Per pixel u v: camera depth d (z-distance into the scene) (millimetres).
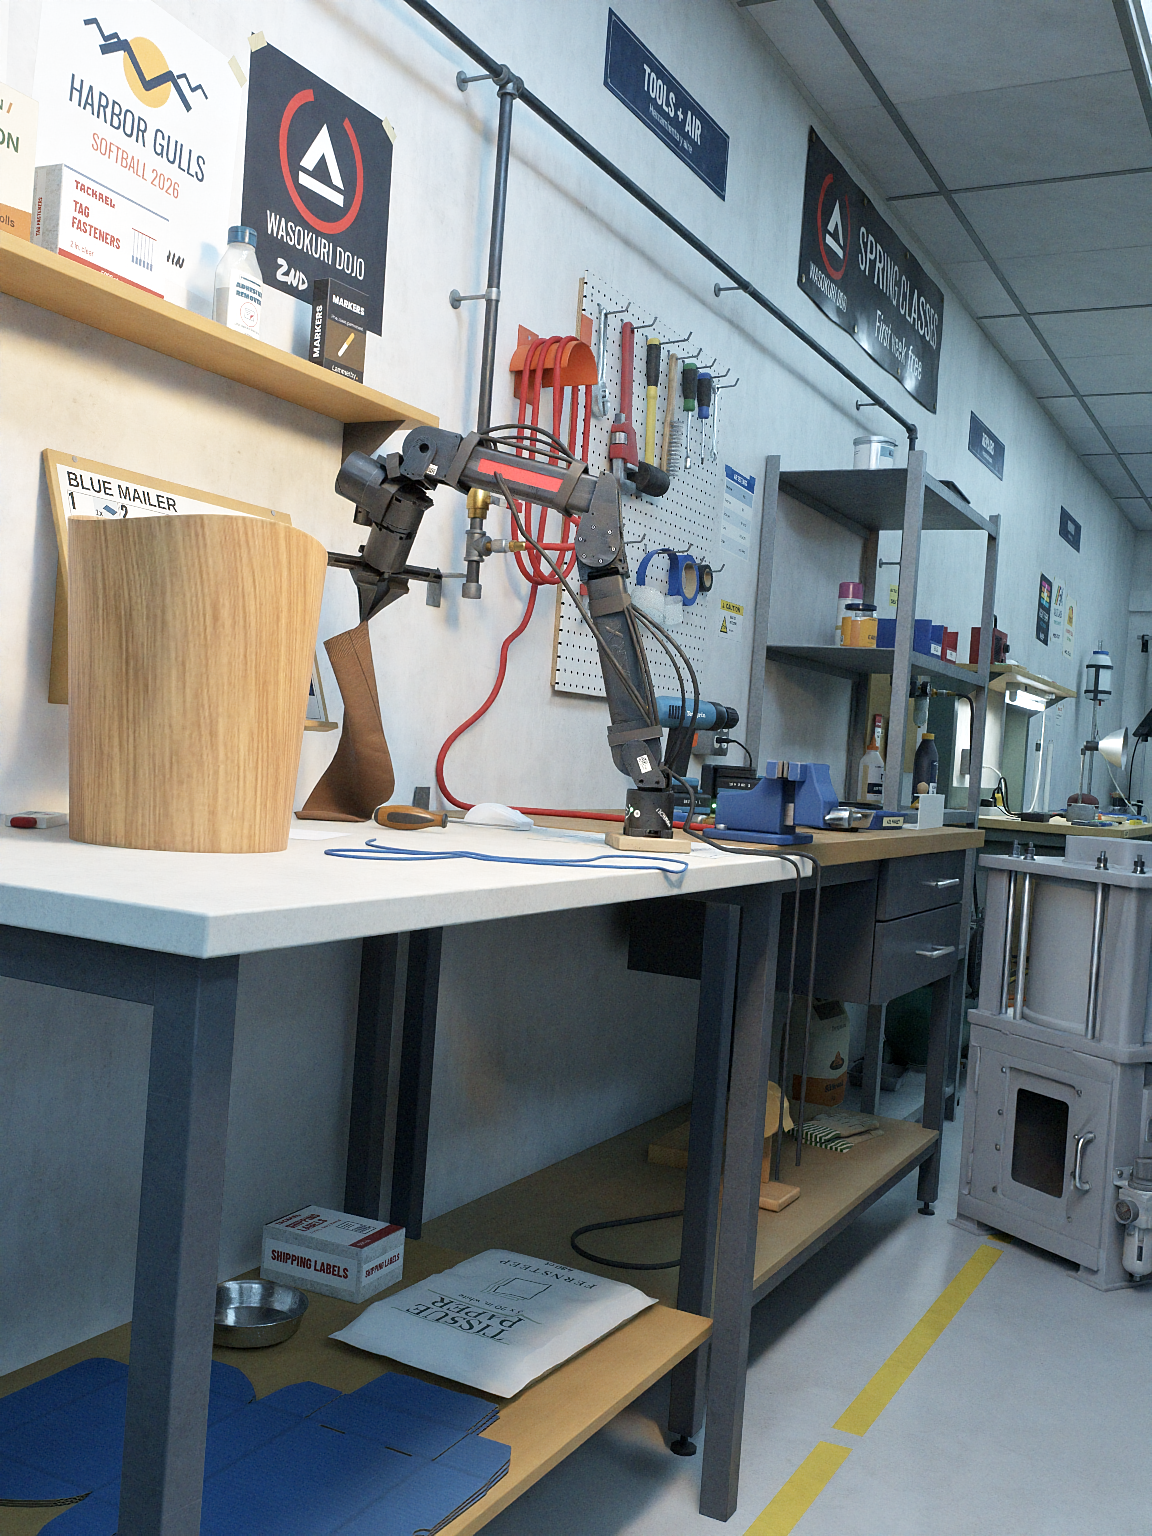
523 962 2780
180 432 1885
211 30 1884
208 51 1882
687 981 3495
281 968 2141
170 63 1825
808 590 4067
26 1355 1763
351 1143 2255
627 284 2968
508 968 2731
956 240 4707
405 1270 2110
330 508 2168
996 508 6056
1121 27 3308
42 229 1577
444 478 1840
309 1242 2007
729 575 3552
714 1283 2287
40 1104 1756
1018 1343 2651
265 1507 1427
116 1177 1875
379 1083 2252
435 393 2389
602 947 3076
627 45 2889
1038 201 4342
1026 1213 3138
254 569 1348
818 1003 3821
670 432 3087
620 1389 1768
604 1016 3107
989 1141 3239
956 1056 4336
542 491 1831
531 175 2608
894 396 4665
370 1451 1553
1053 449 7051
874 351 4412
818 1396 2368
